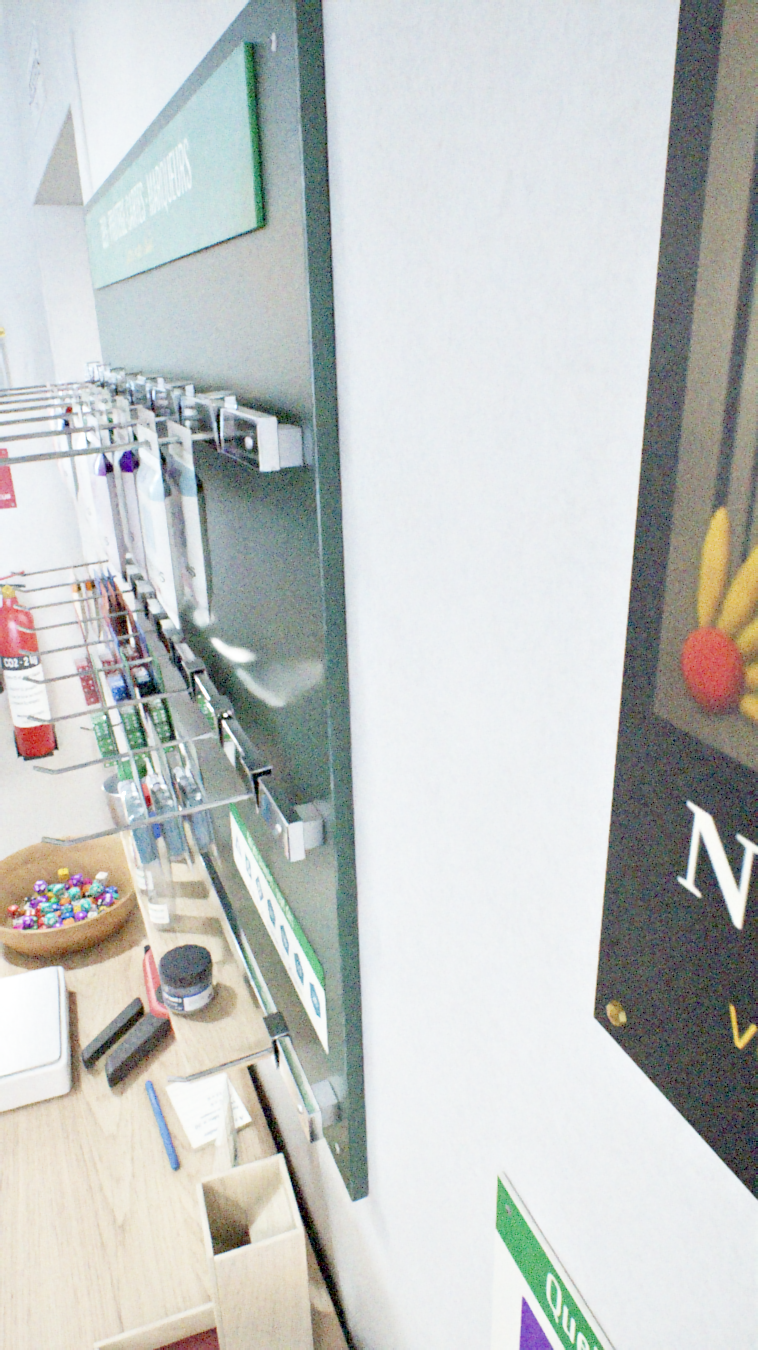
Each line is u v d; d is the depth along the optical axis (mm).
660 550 260
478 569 369
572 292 281
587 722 313
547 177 283
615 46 245
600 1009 335
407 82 357
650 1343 344
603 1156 354
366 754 542
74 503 2584
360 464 472
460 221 336
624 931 311
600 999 333
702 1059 282
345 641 538
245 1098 1104
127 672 922
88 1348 837
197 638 947
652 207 242
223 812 978
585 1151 367
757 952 251
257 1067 1162
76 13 1105
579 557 301
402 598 449
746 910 252
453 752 423
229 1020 903
